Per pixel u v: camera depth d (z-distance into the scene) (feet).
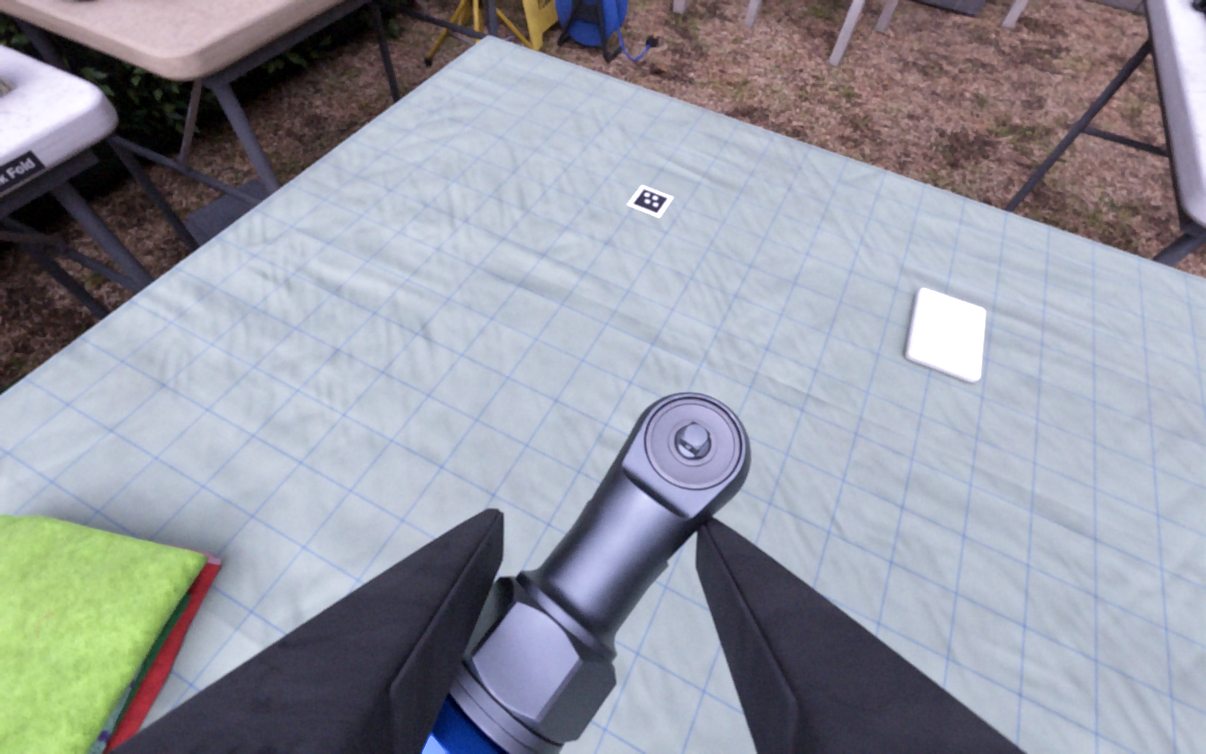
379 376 1.614
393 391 1.590
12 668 1.051
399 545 1.355
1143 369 1.823
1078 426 1.681
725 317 1.826
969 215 2.203
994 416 1.681
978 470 1.576
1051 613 1.370
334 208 1.985
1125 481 1.588
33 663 1.057
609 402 1.618
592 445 1.538
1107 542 1.482
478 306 1.782
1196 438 1.686
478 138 2.264
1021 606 1.374
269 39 2.545
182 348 1.622
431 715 0.299
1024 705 1.253
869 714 0.235
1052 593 1.397
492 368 1.655
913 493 1.523
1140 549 1.477
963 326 1.812
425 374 1.628
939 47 7.912
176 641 1.194
